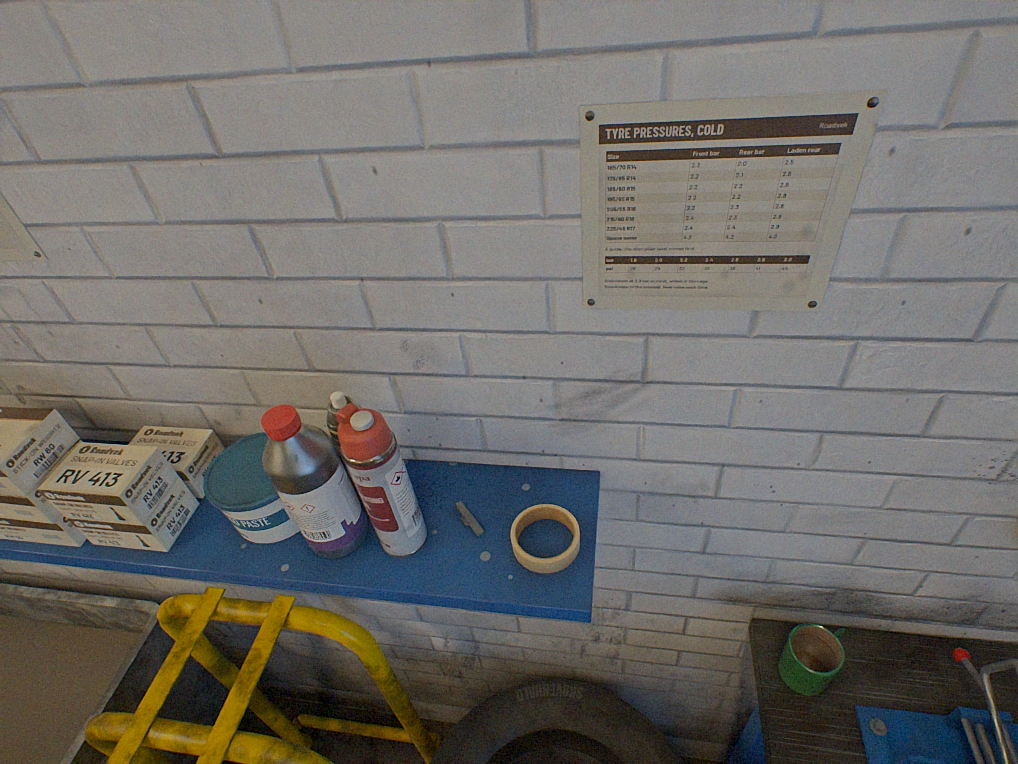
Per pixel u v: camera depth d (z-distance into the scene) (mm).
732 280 621
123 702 1276
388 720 1816
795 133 514
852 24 457
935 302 603
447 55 518
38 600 1436
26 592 1438
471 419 838
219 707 1591
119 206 685
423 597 756
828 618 1047
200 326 798
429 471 899
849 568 936
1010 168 507
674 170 553
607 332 695
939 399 685
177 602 1154
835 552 914
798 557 938
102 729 993
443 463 908
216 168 631
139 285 765
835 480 804
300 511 726
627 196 577
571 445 842
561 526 804
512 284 671
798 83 490
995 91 471
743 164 539
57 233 727
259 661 1042
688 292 639
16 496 783
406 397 829
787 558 944
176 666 1051
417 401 831
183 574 827
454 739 1257
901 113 492
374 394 835
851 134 508
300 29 523
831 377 688
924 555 884
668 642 1208
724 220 578
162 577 1394
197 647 1294
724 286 627
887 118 497
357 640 1122
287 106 572
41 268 772
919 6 443
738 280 620
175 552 837
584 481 856
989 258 563
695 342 685
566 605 721
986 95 474
